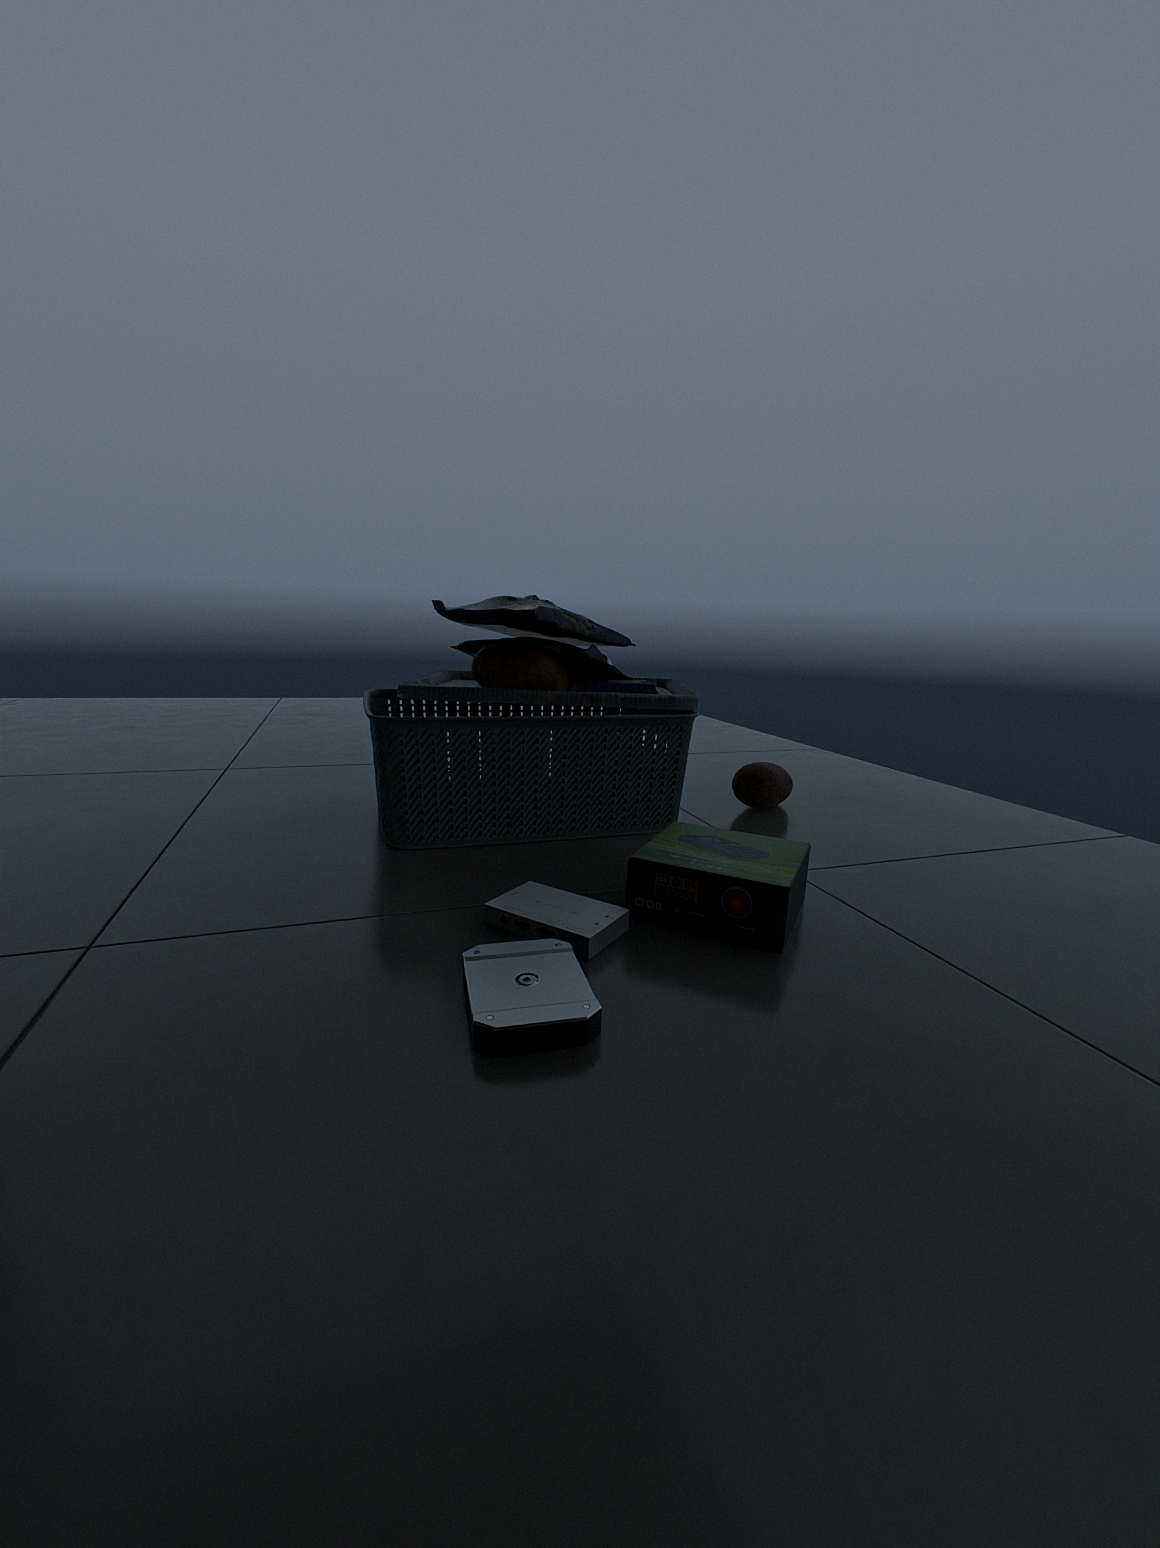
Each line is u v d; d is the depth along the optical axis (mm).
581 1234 266
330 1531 177
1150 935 561
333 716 1591
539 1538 177
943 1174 303
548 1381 214
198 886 586
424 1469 191
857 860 720
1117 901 633
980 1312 241
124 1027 386
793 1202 285
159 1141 304
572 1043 382
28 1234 257
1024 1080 370
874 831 829
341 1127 317
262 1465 190
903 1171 304
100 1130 309
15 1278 240
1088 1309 244
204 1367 214
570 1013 383
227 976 444
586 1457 195
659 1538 178
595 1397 210
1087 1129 334
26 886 572
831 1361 223
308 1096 336
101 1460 190
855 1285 250
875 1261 259
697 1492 188
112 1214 267
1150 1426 208
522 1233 266
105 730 1300
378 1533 177
